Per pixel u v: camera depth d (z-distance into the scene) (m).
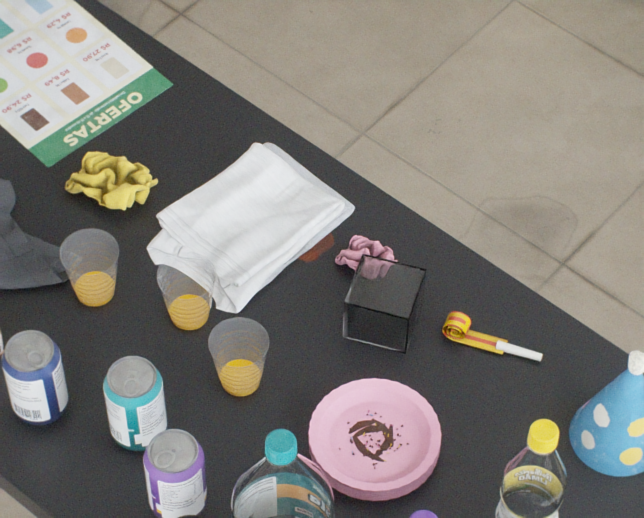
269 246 2.304
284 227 2.317
